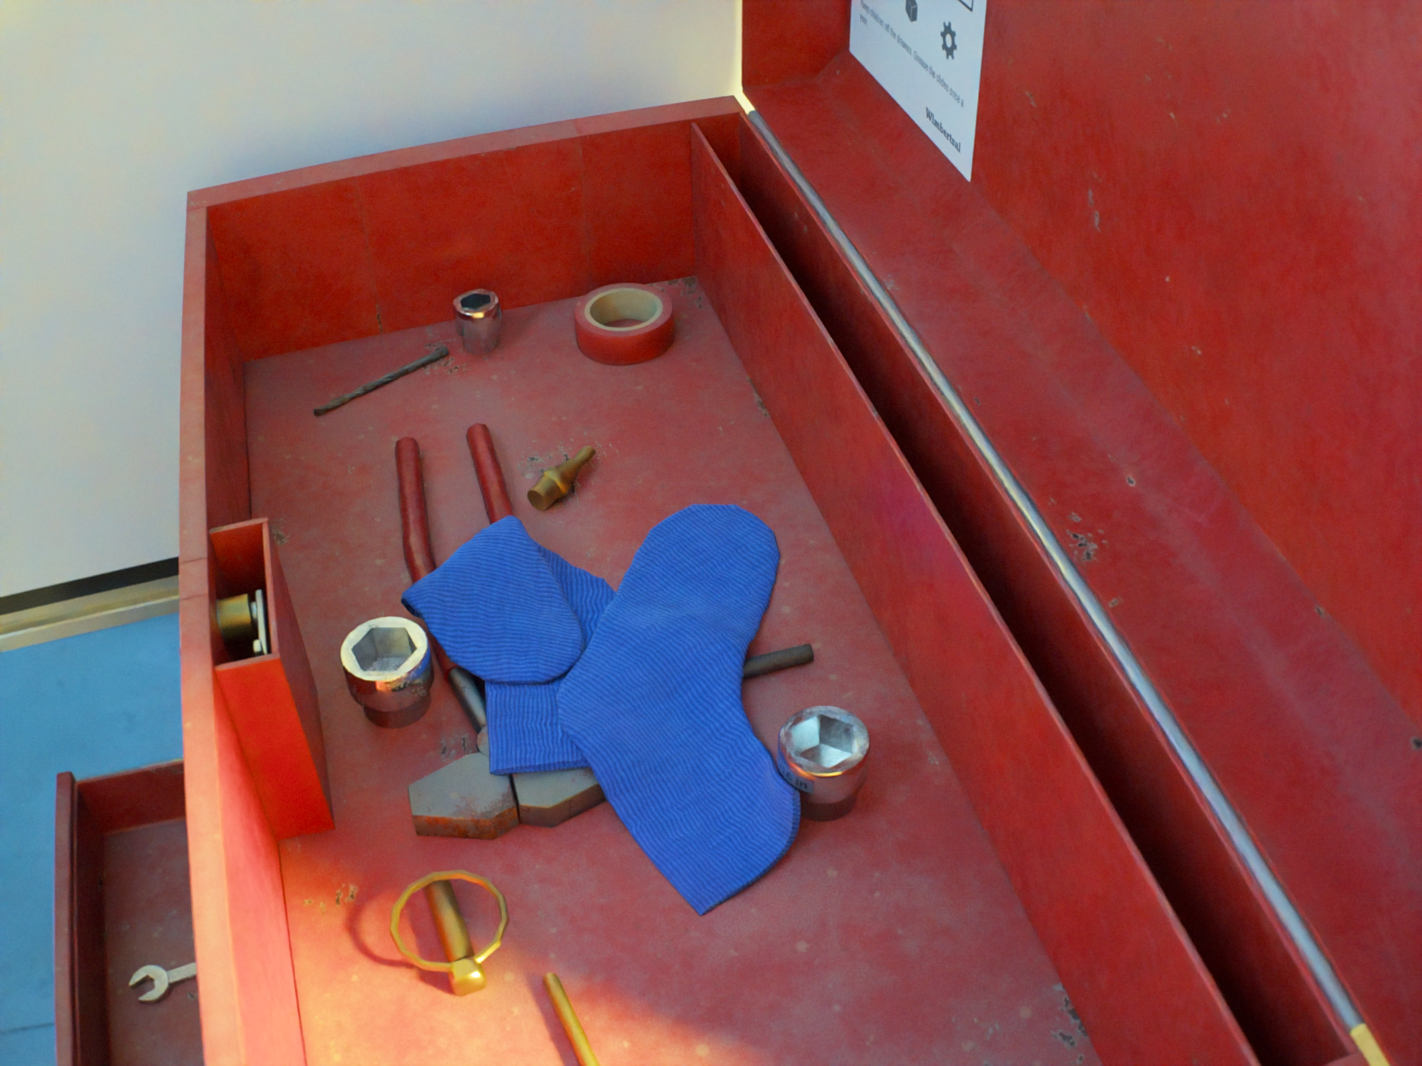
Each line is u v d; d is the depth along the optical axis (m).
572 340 0.841
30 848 1.935
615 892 0.562
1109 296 0.600
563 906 0.557
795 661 0.645
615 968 0.536
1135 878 0.447
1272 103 0.460
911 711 0.628
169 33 0.789
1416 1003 0.391
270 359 0.836
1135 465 0.574
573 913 0.555
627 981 0.532
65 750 2.074
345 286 0.826
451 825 0.576
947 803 0.591
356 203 0.795
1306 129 0.445
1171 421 0.570
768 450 0.762
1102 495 0.565
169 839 1.036
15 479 0.939
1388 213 0.414
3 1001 1.741
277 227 0.789
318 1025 0.516
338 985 0.529
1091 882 0.482
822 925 0.549
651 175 0.839
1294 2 0.434
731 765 0.602
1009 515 0.569
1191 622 0.512
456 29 0.847
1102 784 0.530
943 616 0.579
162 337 0.912
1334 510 0.474
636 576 0.689
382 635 0.627
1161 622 0.512
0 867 1.907
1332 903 0.420
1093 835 0.474
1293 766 0.461
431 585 0.645
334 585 0.693
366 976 0.532
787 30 0.826
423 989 0.529
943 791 0.596
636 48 0.891
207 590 0.540
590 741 0.591
